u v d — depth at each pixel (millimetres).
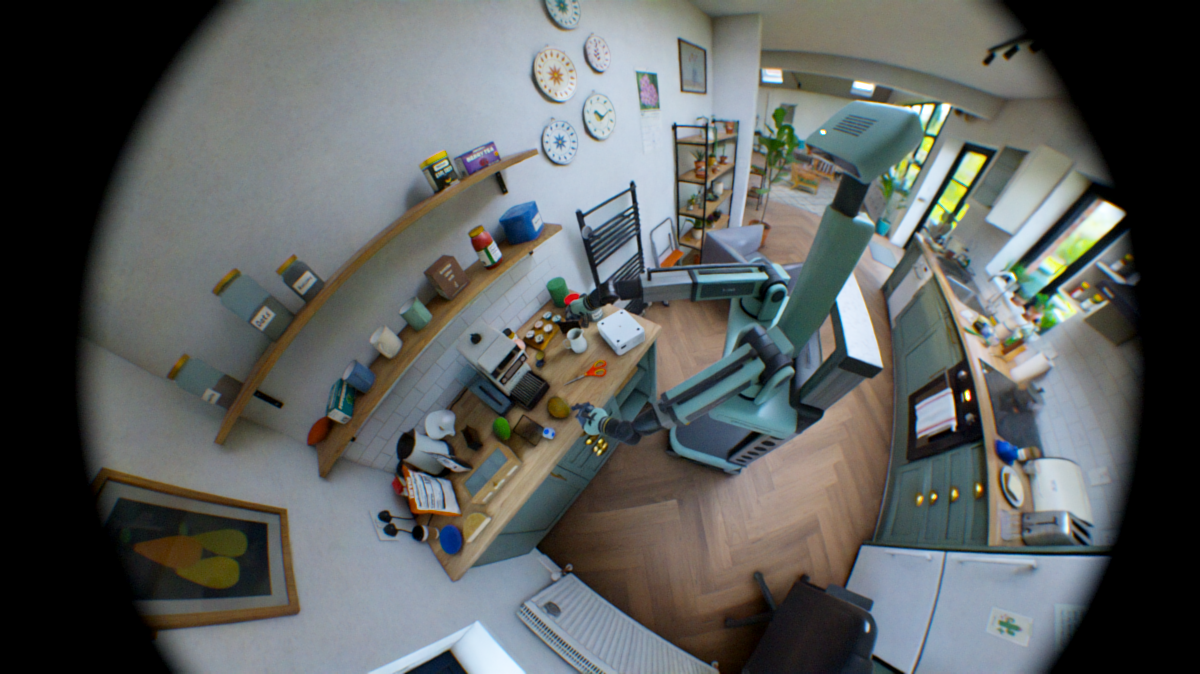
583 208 1192
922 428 836
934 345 980
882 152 154
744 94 1288
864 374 386
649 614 1046
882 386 1468
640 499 1495
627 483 1570
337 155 301
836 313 460
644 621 1022
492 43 382
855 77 1016
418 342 652
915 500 704
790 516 1203
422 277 723
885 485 1067
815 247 410
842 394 479
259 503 217
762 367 527
